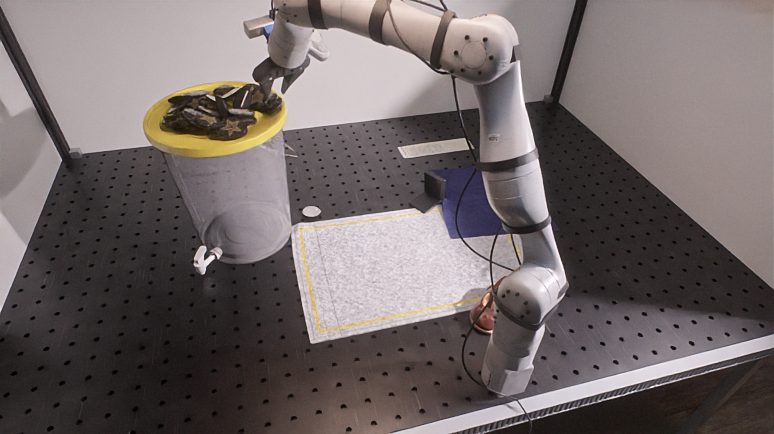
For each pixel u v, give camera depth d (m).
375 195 1.519
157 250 1.314
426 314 1.165
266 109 1.132
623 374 1.062
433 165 1.653
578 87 1.886
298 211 1.452
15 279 1.225
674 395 2.019
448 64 0.693
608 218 1.460
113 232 1.364
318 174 1.598
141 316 1.147
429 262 1.297
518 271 0.841
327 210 1.458
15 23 1.364
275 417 0.967
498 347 0.932
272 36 0.880
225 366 1.051
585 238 1.390
